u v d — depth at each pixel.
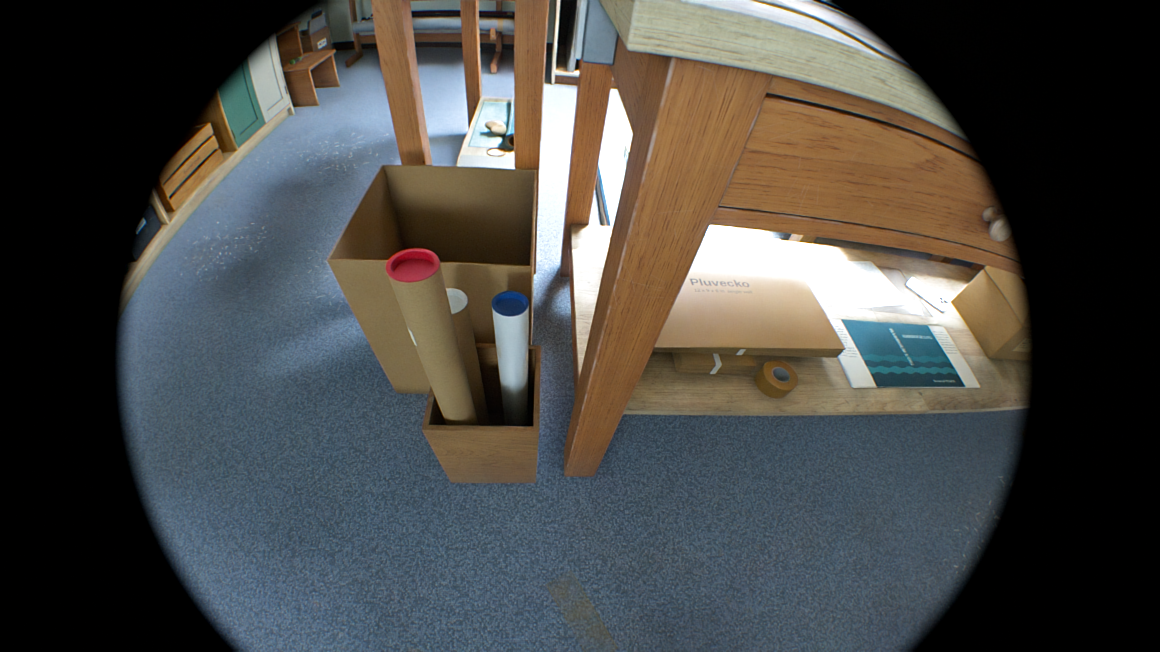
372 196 0.777
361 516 0.809
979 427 1.108
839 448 1.021
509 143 1.404
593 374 0.531
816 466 0.983
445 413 0.640
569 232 1.165
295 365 1.012
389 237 0.891
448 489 0.865
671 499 0.900
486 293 0.703
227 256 1.238
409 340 0.811
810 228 0.343
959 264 1.699
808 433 1.041
